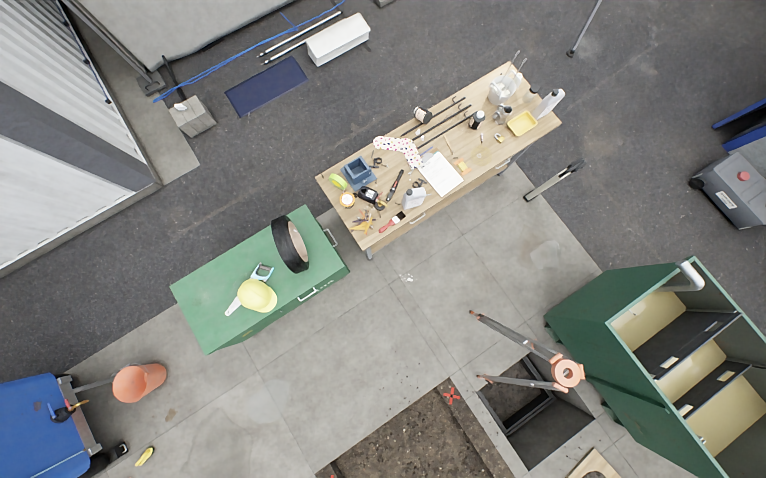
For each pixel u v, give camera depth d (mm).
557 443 2482
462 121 2000
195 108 2782
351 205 1836
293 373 2532
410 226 2557
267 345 2574
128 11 2485
